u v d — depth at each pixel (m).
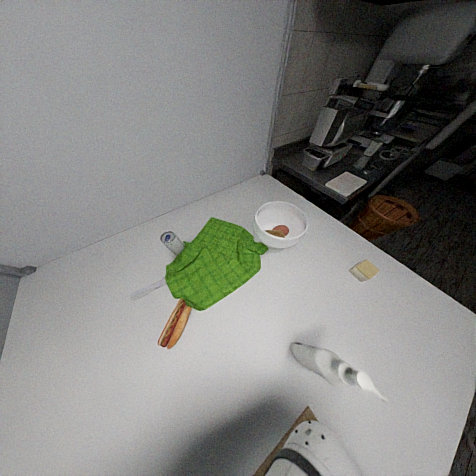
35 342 0.413
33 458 0.292
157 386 0.357
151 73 0.377
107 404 0.339
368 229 1.301
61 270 0.549
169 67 0.387
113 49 0.319
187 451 0.297
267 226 0.609
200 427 0.317
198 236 0.638
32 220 0.451
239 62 0.465
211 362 0.384
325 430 0.194
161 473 0.281
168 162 0.563
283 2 0.420
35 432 0.313
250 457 0.292
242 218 0.703
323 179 0.846
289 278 0.520
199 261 0.554
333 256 0.571
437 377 0.358
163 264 0.559
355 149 1.087
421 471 0.276
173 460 0.291
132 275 0.534
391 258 0.563
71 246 0.578
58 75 0.304
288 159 0.998
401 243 1.587
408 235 1.653
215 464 0.287
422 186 2.223
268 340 0.411
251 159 0.804
